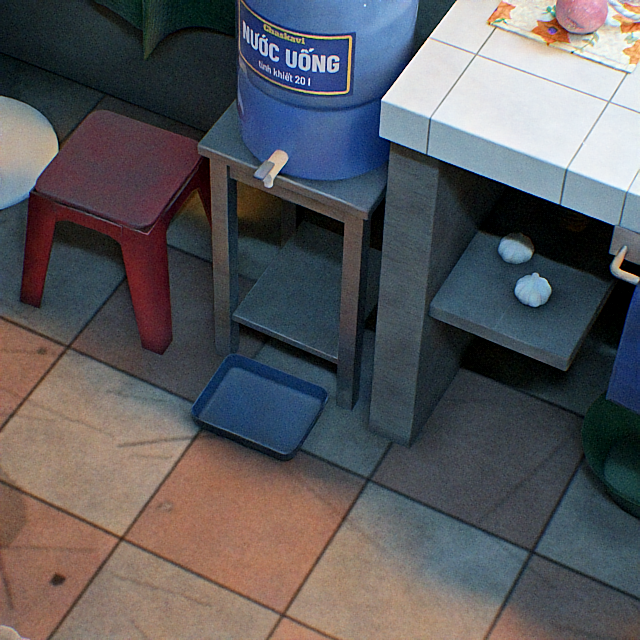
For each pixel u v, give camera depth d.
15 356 3.155
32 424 3.058
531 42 2.519
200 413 3.074
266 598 2.842
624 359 2.439
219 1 3.238
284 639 2.794
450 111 2.422
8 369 3.135
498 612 2.835
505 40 2.521
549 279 2.819
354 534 2.926
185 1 3.239
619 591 2.866
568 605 2.847
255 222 3.383
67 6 3.486
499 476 3.009
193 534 2.918
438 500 2.974
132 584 2.853
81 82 3.627
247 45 2.589
